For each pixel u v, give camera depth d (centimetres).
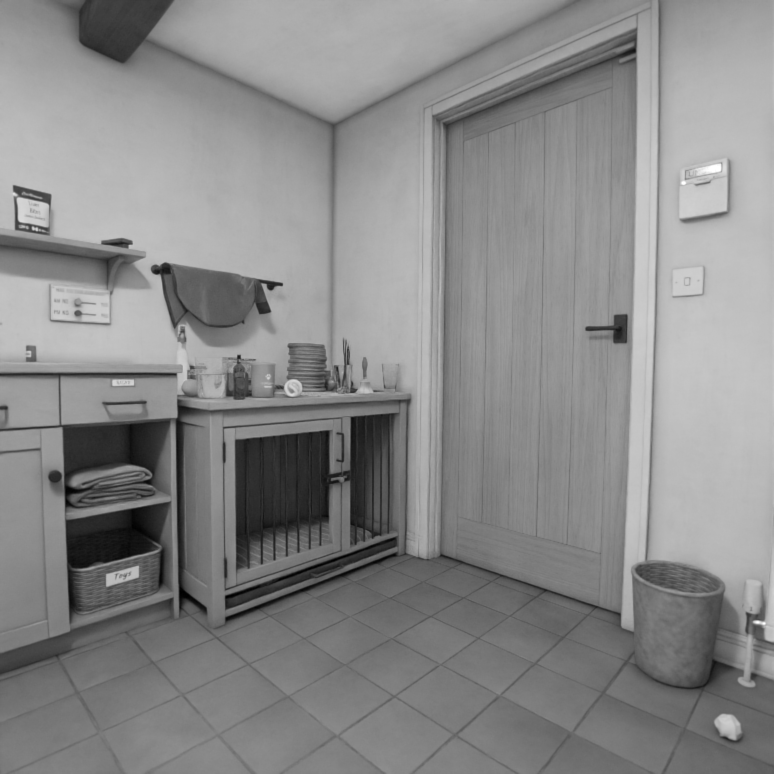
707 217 143.3
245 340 228.4
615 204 168.1
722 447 142.3
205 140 210.1
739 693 127.3
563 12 171.6
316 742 110.8
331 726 116.1
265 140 231.6
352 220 252.4
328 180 260.2
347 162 254.1
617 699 126.3
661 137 151.2
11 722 113.5
